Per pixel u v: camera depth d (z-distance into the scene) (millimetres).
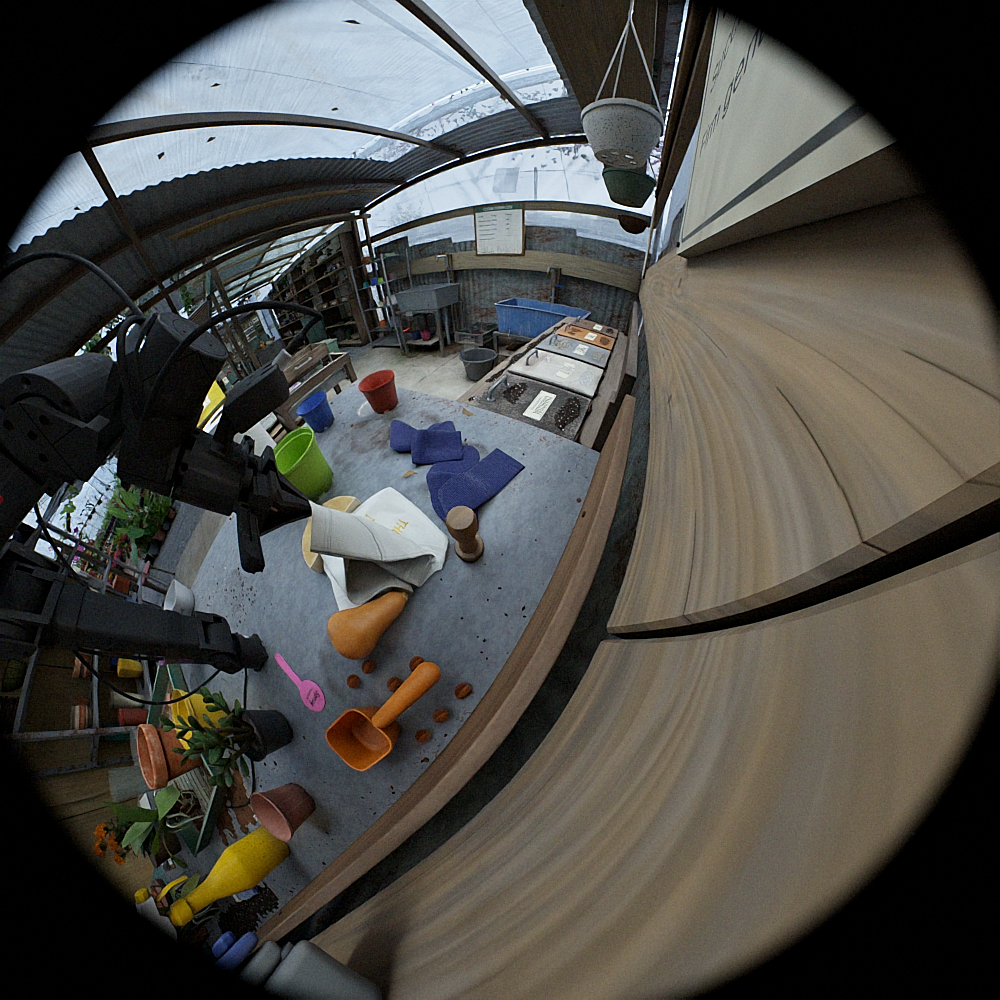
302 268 2046
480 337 2040
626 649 79
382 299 2439
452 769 86
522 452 415
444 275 1985
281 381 98
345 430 479
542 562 311
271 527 150
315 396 460
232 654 136
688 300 113
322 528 199
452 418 472
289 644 233
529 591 291
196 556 1094
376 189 624
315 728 162
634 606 96
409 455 422
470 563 314
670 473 119
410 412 493
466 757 92
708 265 59
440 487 368
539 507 356
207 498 81
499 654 249
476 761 90
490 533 336
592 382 731
